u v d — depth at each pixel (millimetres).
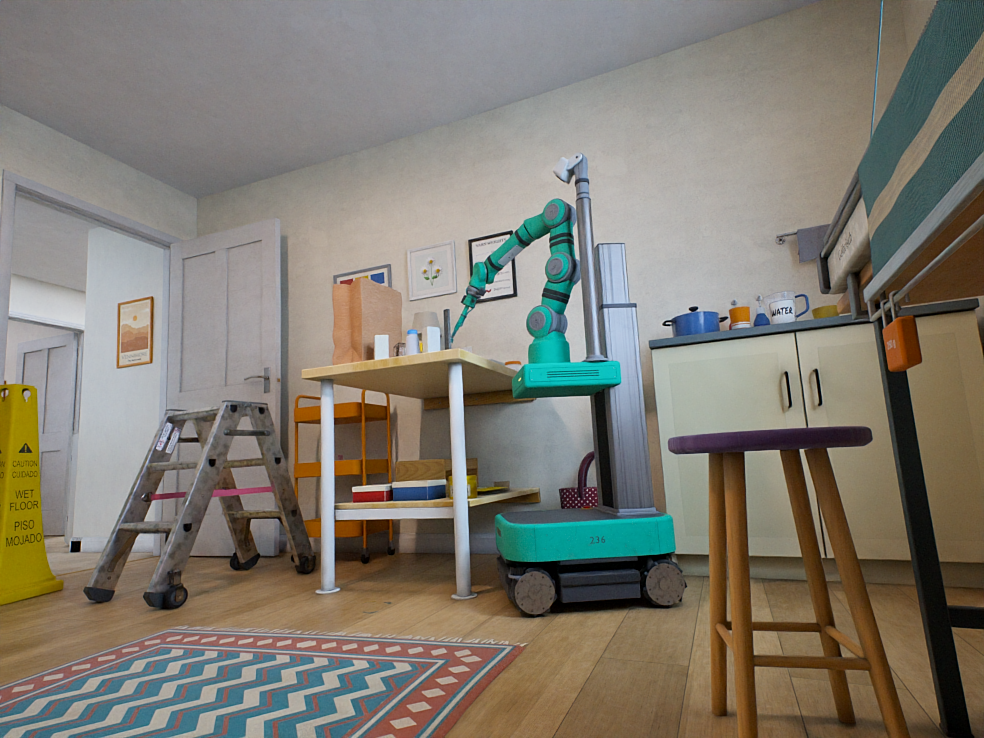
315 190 3537
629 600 1772
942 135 448
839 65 2458
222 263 3508
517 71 2820
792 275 2433
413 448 3063
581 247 1864
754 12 2552
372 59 2694
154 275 4026
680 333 2290
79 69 2704
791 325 1998
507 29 2553
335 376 2187
